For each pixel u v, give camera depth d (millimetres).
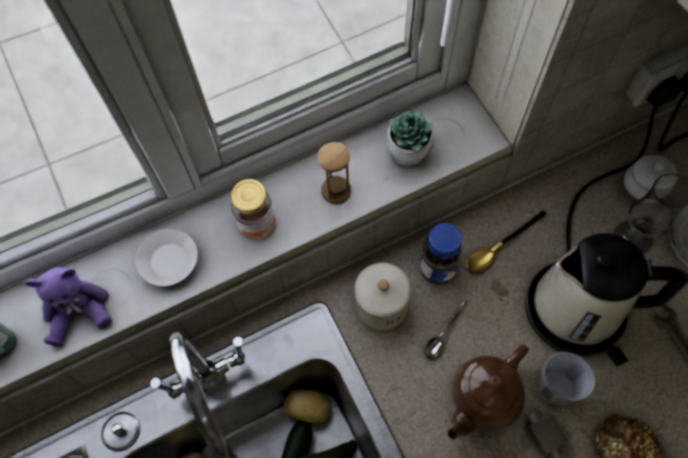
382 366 1335
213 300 1261
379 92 1312
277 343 1358
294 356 1346
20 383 1201
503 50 1225
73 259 1271
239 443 1451
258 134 1243
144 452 1314
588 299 1173
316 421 1427
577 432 1276
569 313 1236
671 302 1371
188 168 1207
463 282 1400
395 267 1314
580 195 1472
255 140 1251
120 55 931
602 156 1509
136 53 941
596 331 1253
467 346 1346
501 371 1213
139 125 1059
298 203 1306
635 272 1163
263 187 1202
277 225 1289
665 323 1346
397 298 1285
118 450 1282
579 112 1336
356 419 1352
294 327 1370
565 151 1473
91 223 1229
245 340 1361
